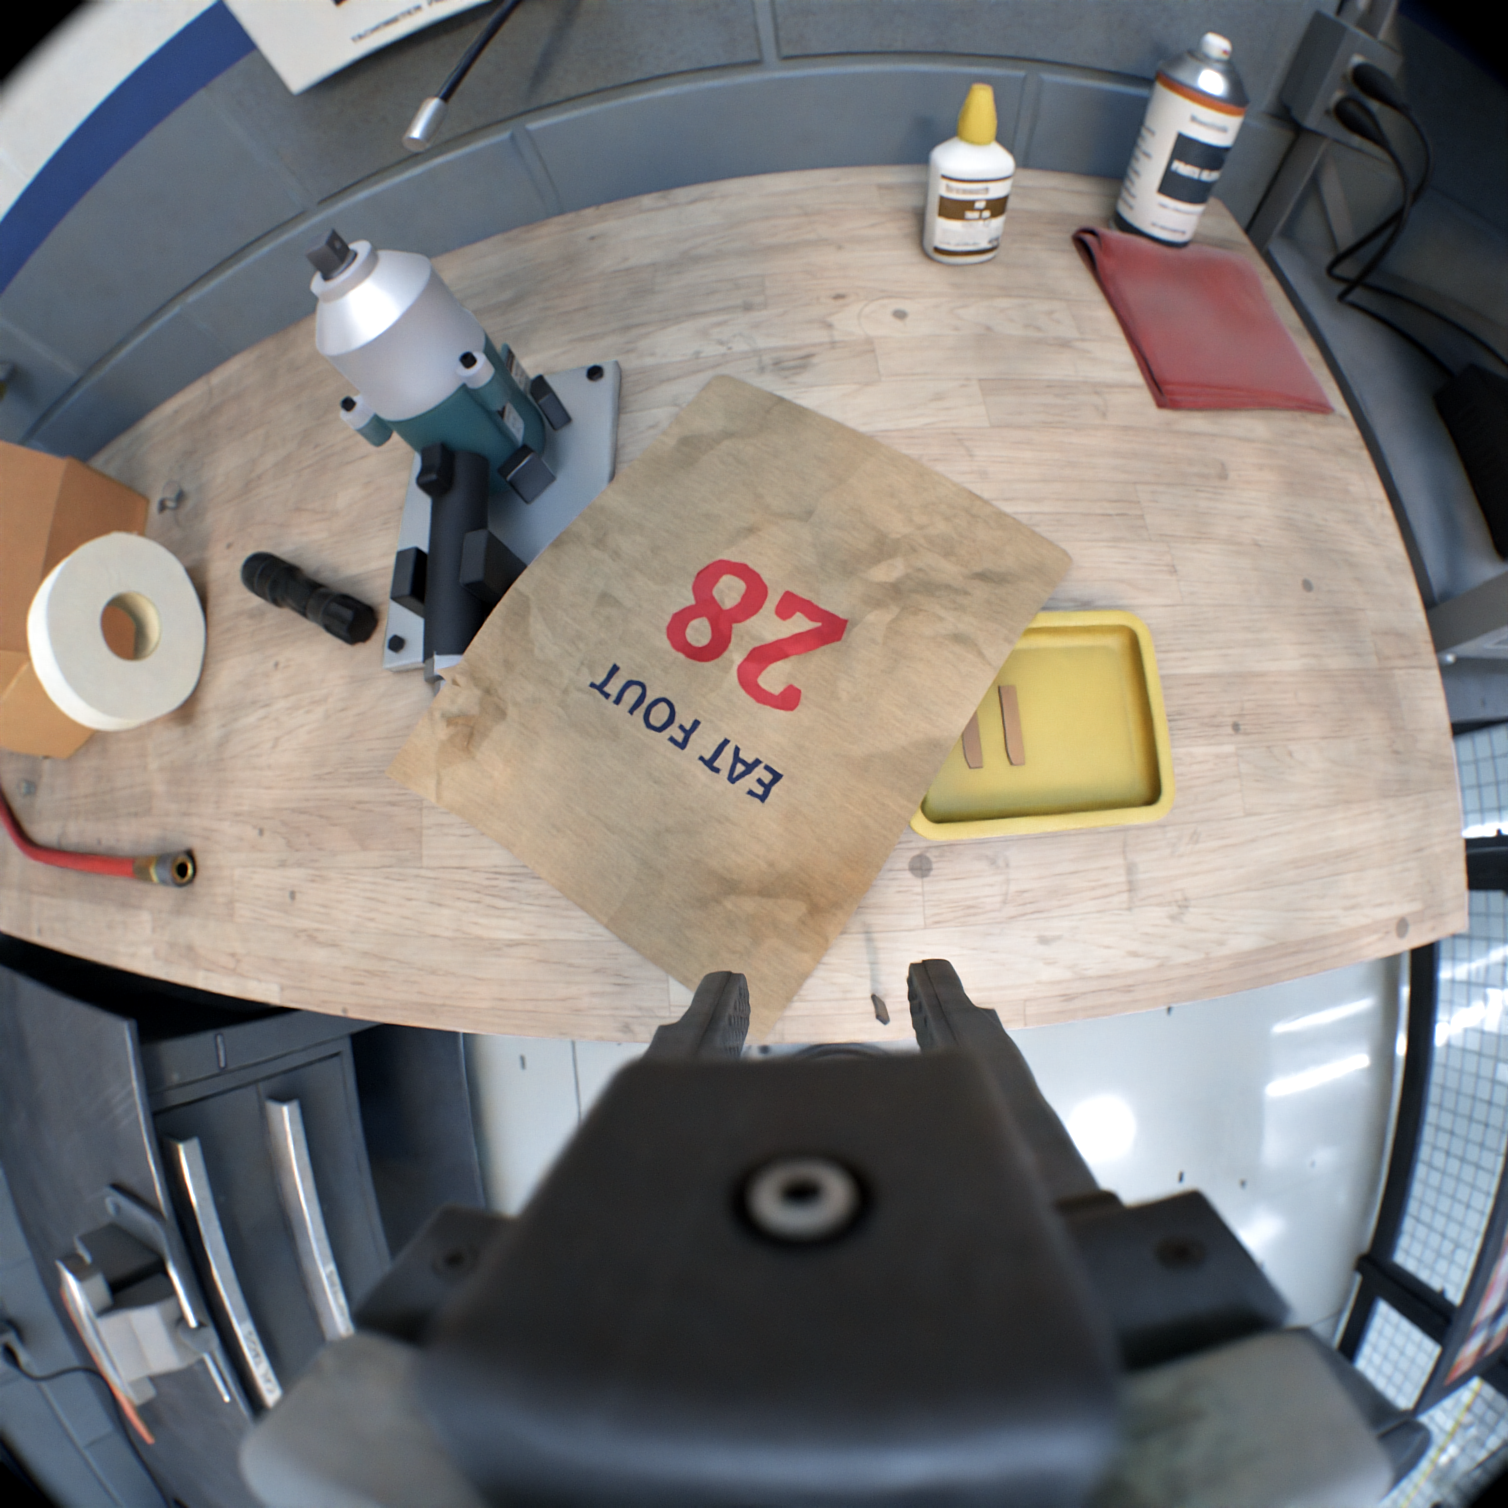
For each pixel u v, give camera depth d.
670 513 0.331
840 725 0.296
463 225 0.388
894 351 0.333
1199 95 0.181
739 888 0.298
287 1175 0.505
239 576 0.383
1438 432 0.292
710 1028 0.123
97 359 0.356
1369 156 0.208
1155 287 0.311
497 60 0.239
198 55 0.128
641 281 0.369
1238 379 0.294
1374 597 0.272
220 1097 0.460
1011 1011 0.275
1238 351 0.298
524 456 0.306
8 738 0.319
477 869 0.319
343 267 0.176
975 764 0.287
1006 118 0.305
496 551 0.287
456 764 0.297
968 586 0.294
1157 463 0.302
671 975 0.297
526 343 0.373
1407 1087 0.875
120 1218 0.312
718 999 0.139
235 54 0.146
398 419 0.252
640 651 0.321
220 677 0.371
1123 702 0.283
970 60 0.259
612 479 0.337
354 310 0.189
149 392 0.440
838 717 0.297
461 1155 0.987
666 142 0.340
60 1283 0.334
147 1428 0.261
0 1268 0.281
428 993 0.314
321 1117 0.599
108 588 0.284
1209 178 0.239
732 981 0.150
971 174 0.261
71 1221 0.339
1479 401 0.241
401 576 0.282
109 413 0.438
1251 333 0.298
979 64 0.261
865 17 0.230
